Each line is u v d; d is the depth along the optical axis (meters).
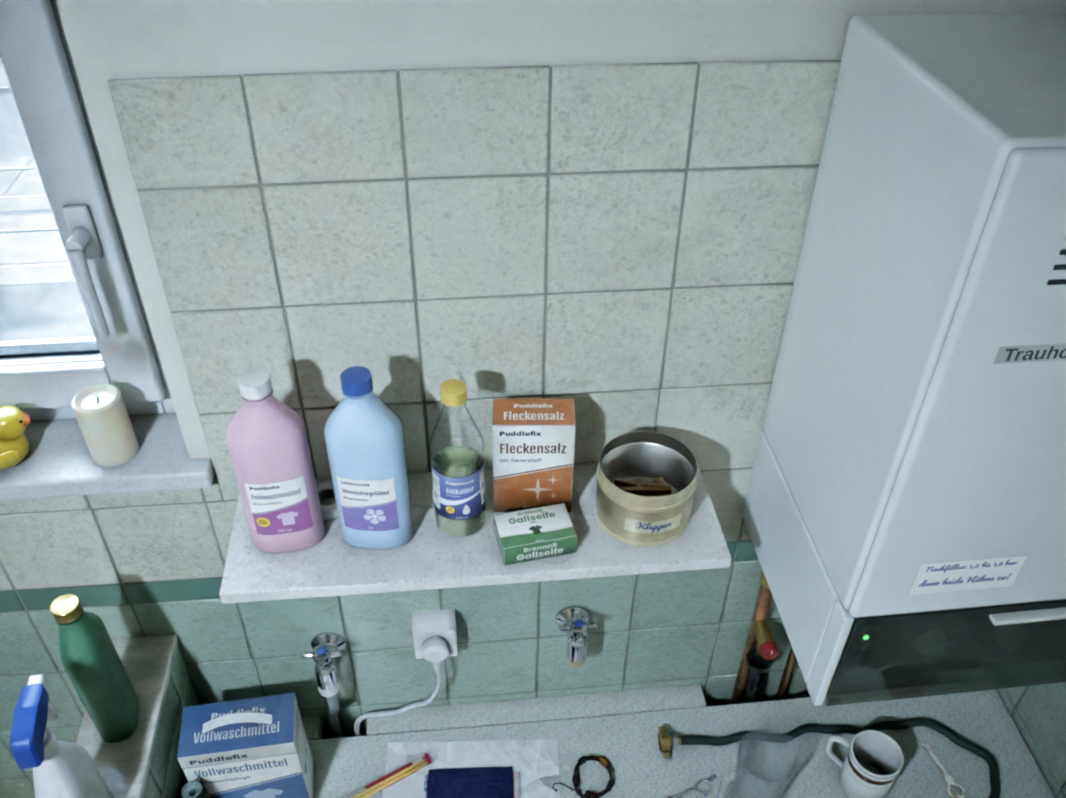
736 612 1.517
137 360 1.185
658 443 1.196
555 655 1.541
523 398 1.186
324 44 0.892
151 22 0.862
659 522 1.122
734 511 1.362
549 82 0.933
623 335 1.139
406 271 1.052
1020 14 0.940
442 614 1.428
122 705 1.235
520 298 1.090
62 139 0.995
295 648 1.460
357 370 1.006
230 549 1.136
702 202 1.034
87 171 1.021
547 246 1.052
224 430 1.169
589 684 1.604
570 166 0.991
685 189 1.024
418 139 0.954
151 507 1.240
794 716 1.588
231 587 1.090
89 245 1.066
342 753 1.526
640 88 0.944
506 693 1.600
